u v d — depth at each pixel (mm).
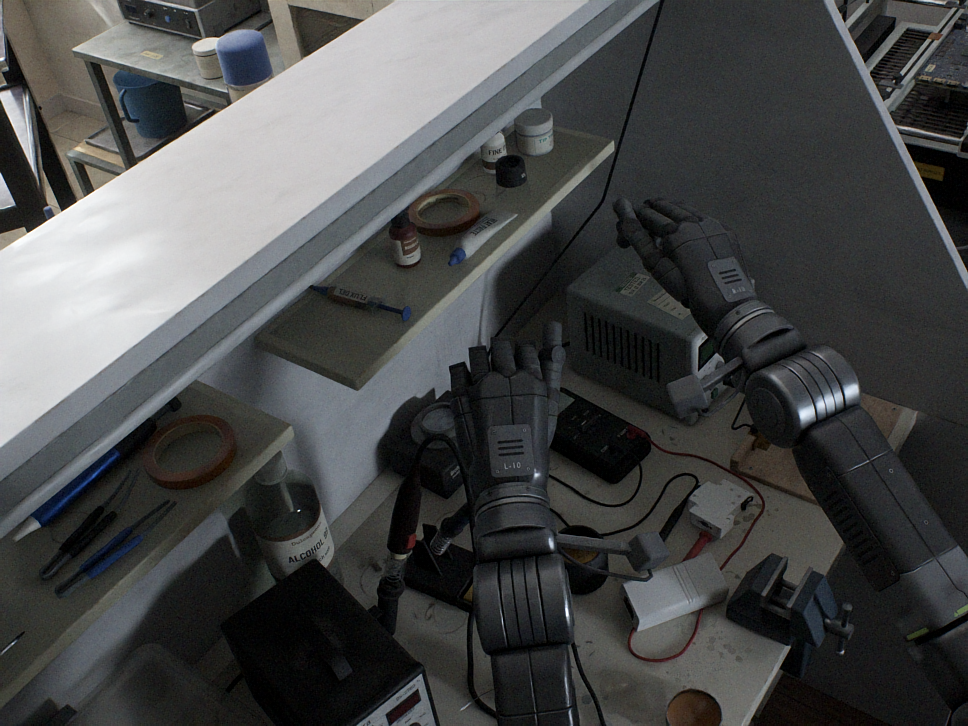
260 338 1169
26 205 2274
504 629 773
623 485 1403
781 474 1375
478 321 1555
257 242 699
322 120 896
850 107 1236
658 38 1332
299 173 793
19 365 663
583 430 1430
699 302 910
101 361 621
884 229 1306
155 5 2968
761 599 1168
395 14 1155
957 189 1542
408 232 1207
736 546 1309
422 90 865
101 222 872
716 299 904
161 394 685
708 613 1241
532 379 851
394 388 1431
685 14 1290
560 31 896
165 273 711
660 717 1150
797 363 858
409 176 815
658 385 1459
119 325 660
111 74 3834
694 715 1138
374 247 1276
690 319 1395
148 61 2902
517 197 1324
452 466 1388
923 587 786
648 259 931
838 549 1289
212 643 1282
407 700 1054
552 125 1384
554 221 1637
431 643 1252
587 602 1271
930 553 798
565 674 769
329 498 1387
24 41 3940
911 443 1485
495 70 839
